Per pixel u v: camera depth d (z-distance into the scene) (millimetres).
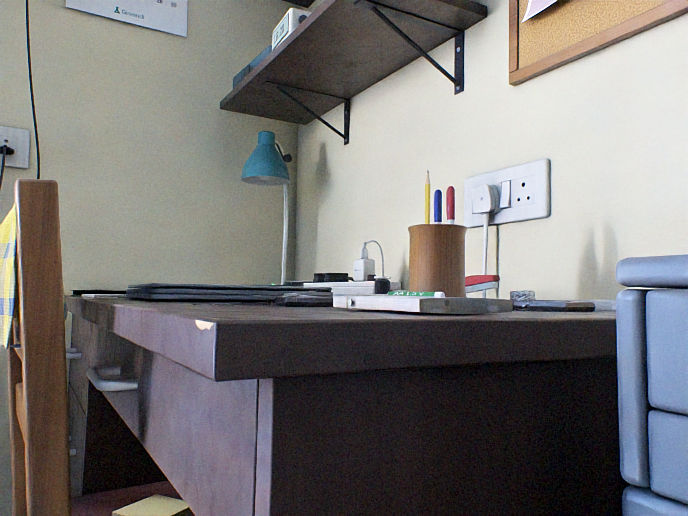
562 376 341
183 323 270
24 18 1291
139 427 509
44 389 482
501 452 313
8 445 1233
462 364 289
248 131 1547
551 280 815
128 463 921
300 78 1240
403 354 271
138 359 532
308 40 1055
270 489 244
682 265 224
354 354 257
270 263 1559
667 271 229
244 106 1432
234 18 1544
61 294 493
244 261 1522
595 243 756
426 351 278
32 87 1234
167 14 1446
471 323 294
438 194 743
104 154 1359
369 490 269
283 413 249
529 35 863
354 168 1329
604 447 357
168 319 298
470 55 992
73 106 1331
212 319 234
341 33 1024
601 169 753
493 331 301
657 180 687
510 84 889
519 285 867
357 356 258
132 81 1400
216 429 314
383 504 272
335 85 1277
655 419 230
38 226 485
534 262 844
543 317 324
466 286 812
